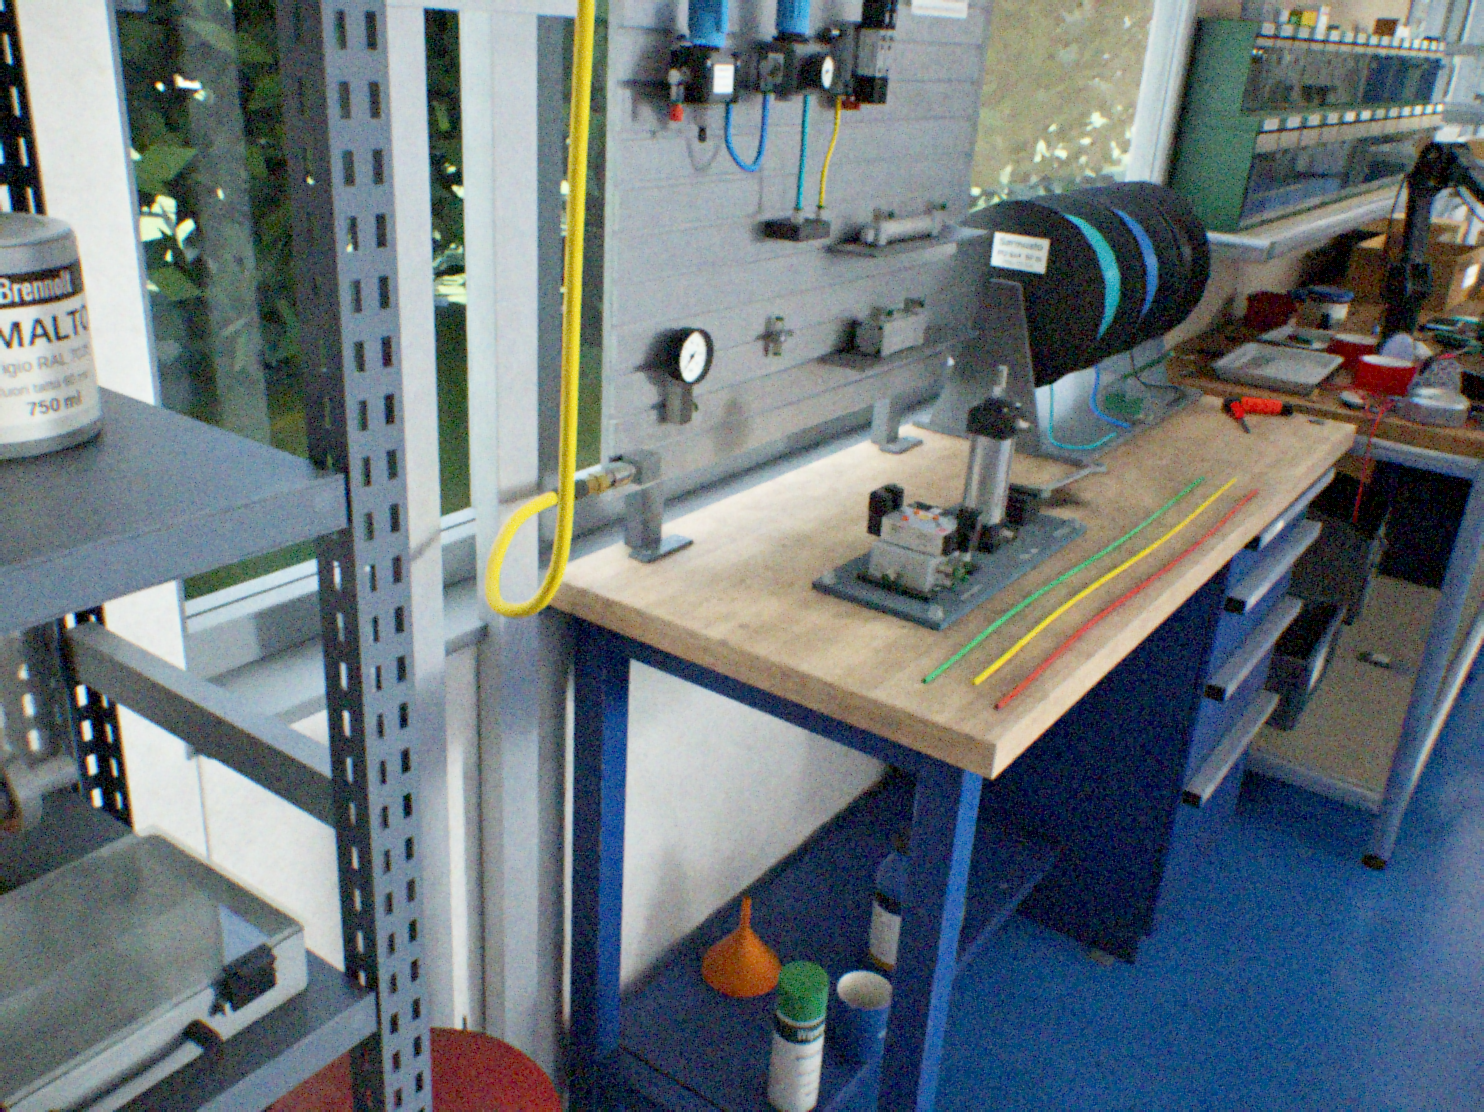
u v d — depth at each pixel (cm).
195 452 73.9
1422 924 246.9
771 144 154.6
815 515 174.2
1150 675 212.9
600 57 498.9
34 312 69.5
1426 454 235.5
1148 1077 205.9
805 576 154.7
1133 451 210.4
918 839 133.2
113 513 64.8
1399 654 320.1
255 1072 79.2
